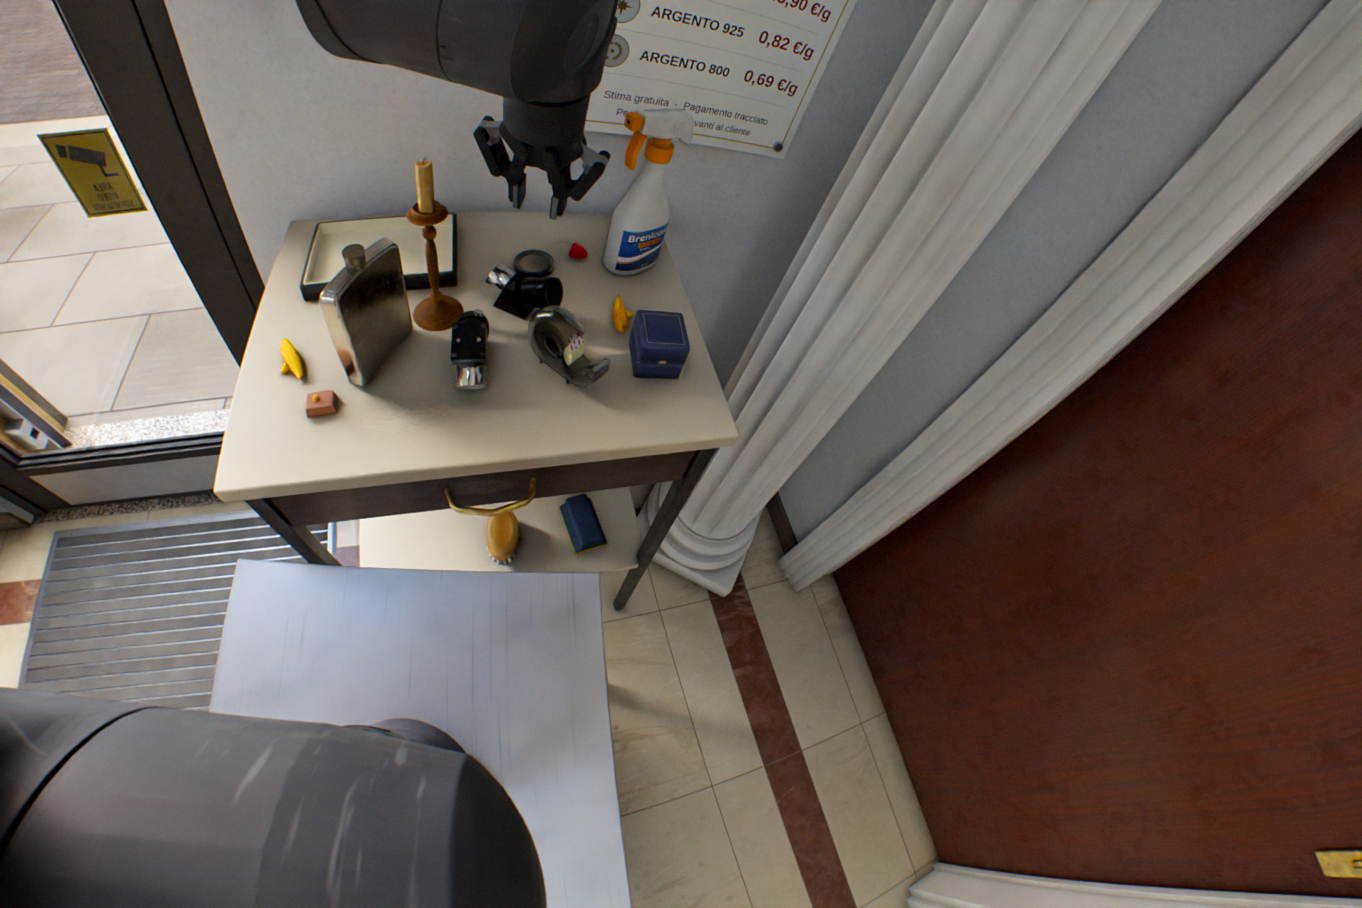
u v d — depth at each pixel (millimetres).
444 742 362
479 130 391
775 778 1079
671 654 1175
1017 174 461
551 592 488
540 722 417
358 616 405
